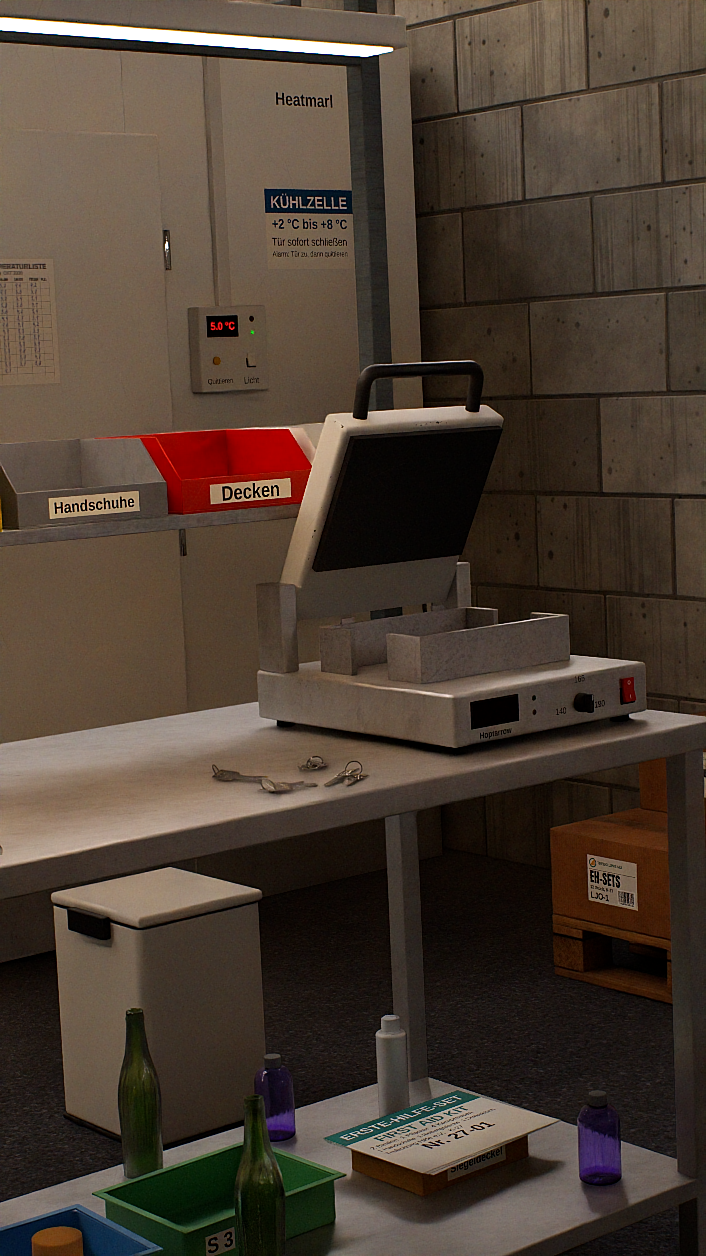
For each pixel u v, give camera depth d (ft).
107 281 17.683
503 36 19.253
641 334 18.387
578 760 9.809
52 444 10.597
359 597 10.902
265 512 10.535
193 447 11.130
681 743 10.243
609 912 16.034
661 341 18.224
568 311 19.008
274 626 10.601
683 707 18.479
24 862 7.992
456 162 19.884
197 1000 13.233
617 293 18.572
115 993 13.192
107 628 17.886
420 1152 10.621
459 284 20.029
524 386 19.524
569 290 18.972
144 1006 13.004
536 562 19.673
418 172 20.290
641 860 15.728
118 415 17.829
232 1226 9.829
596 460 18.944
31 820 8.721
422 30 20.041
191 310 18.467
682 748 10.250
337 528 10.468
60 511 9.816
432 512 10.828
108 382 17.748
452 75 19.802
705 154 17.648
